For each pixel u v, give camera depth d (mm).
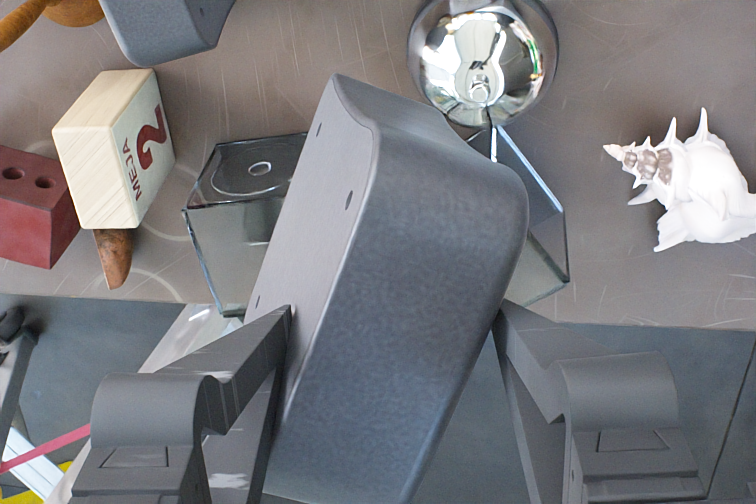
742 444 1682
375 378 213
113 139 500
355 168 218
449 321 211
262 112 566
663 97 529
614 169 560
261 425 211
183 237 629
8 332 1644
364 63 540
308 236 251
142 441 165
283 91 556
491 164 218
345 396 213
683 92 525
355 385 213
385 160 202
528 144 557
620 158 519
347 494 224
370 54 536
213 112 570
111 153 504
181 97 567
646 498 146
